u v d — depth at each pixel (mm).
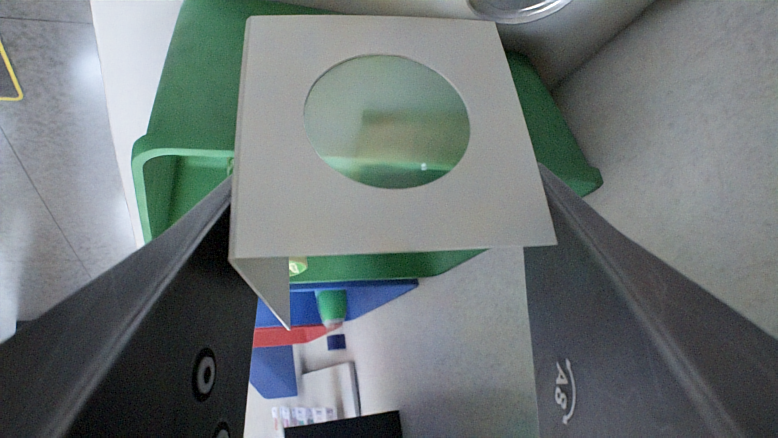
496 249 658
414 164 324
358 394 1138
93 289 54
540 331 82
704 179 379
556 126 422
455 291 753
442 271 673
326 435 848
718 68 361
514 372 617
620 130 464
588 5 408
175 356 58
